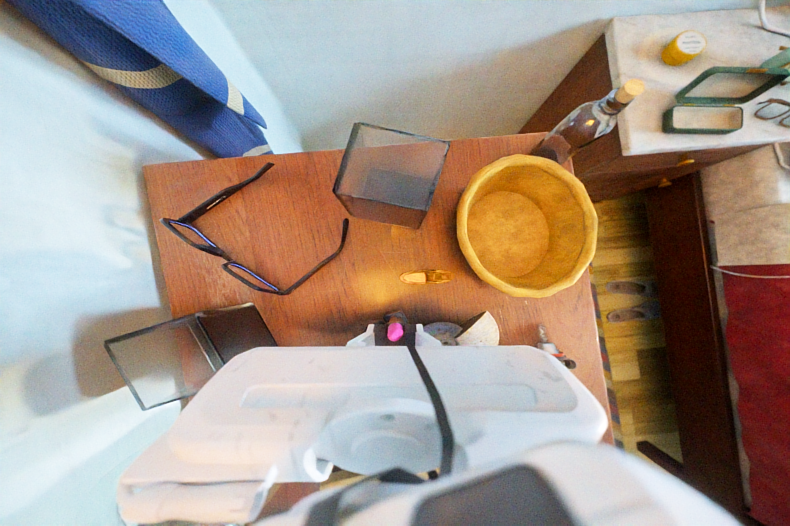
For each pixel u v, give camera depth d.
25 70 0.187
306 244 0.260
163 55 0.186
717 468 0.864
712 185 0.774
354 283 0.263
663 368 1.180
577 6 0.509
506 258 0.260
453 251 0.266
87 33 0.186
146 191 0.267
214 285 0.258
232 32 0.493
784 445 0.702
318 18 0.483
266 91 0.639
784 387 0.689
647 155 0.604
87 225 0.209
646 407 1.181
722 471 0.851
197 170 0.254
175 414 0.256
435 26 0.521
